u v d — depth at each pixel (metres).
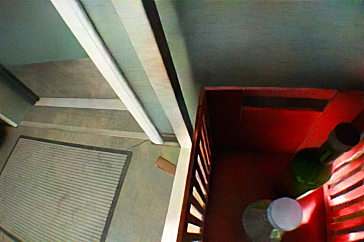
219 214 0.454
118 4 0.225
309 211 0.410
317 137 0.400
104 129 1.000
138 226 0.711
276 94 0.313
